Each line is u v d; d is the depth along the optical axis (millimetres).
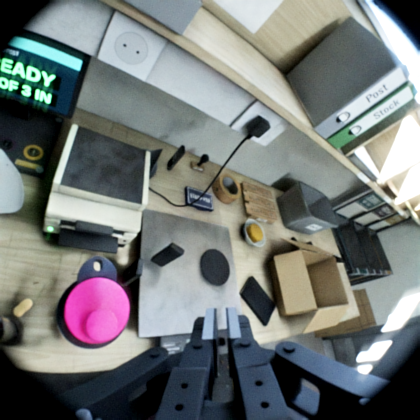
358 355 2045
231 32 479
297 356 83
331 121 479
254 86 378
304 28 502
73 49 366
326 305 866
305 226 1044
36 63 366
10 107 493
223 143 881
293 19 483
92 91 628
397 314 1770
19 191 410
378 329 1851
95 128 654
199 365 83
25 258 403
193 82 387
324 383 68
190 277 566
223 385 1392
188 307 524
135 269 446
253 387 63
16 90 401
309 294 682
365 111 467
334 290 858
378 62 393
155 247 546
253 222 884
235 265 745
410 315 1676
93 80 600
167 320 479
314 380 71
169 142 846
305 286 697
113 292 287
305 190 1114
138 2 244
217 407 63
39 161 489
